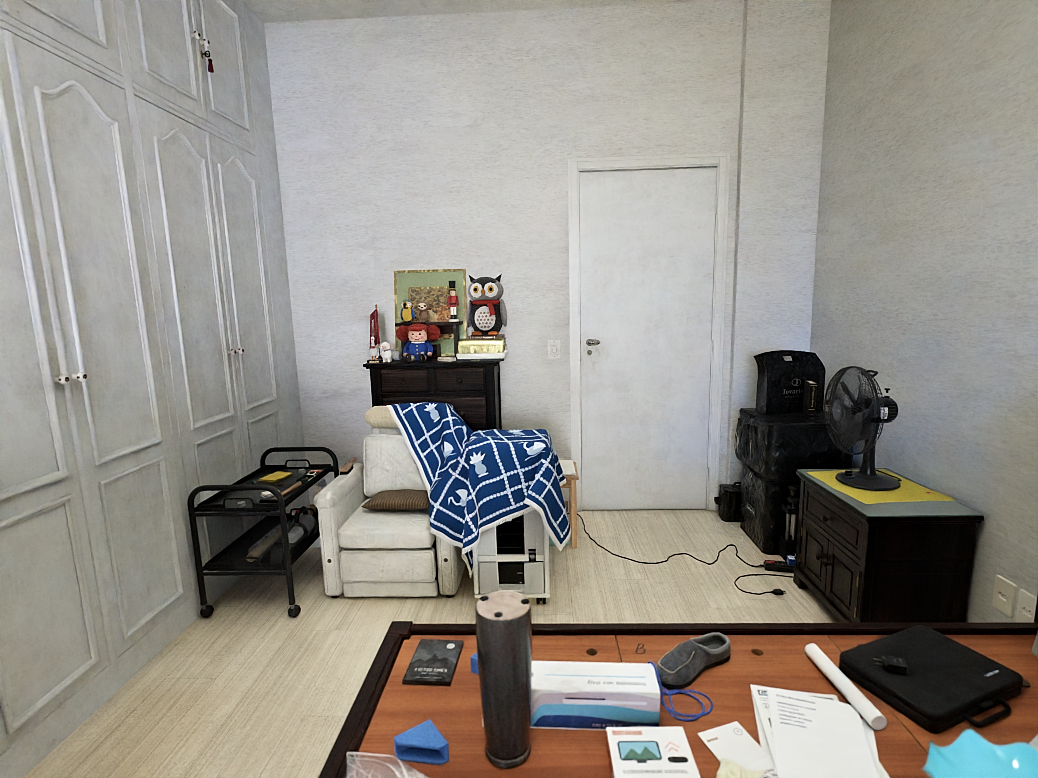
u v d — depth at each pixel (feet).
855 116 9.146
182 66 8.003
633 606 8.109
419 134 10.653
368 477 9.369
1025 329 5.996
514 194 10.774
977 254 6.638
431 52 10.398
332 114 10.651
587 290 11.038
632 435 11.504
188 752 5.644
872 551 6.688
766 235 10.539
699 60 10.248
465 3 9.934
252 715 6.135
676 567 9.247
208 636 7.642
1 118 5.273
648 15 10.153
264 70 10.393
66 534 5.924
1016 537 6.163
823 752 4.150
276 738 5.798
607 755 4.205
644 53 10.263
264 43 10.412
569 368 11.310
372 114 10.624
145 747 5.724
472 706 4.752
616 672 4.607
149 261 7.254
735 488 11.059
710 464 11.496
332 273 11.165
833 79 9.807
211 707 6.275
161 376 7.440
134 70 7.051
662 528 10.828
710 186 10.620
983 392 6.587
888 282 8.358
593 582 8.828
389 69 10.476
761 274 10.664
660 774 3.820
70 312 6.028
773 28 9.935
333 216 10.975
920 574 6.718
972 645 5.393
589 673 4.603
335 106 10.625
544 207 10.794
